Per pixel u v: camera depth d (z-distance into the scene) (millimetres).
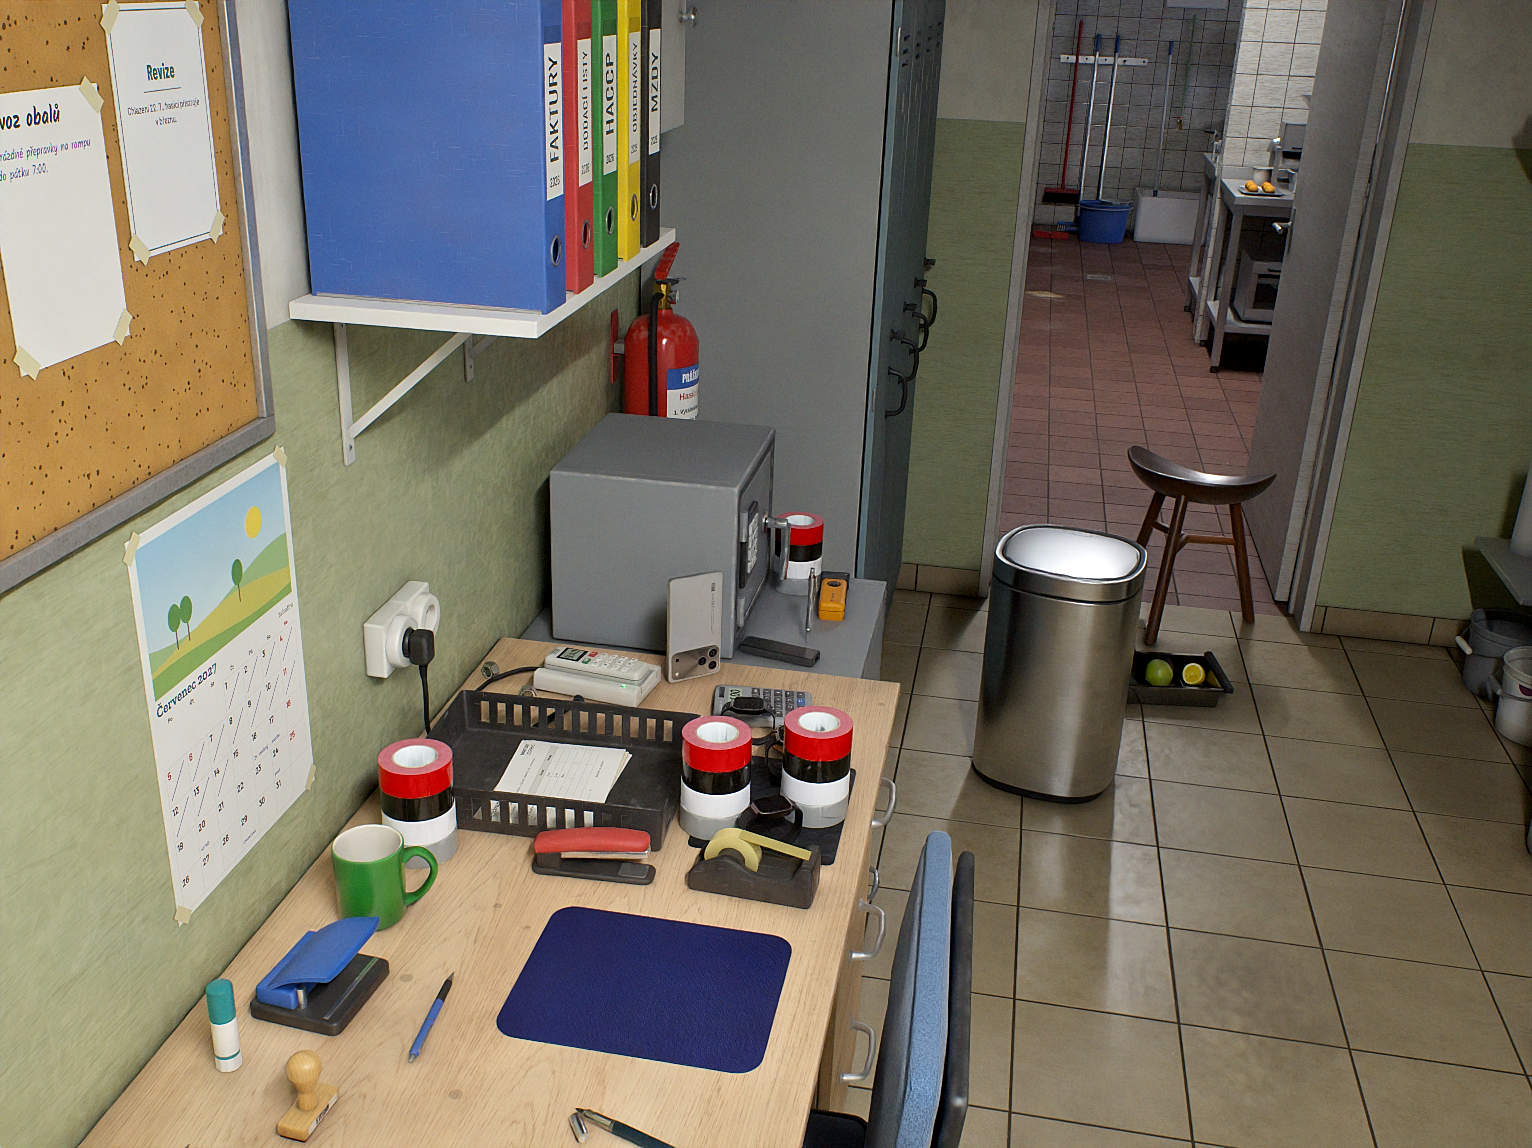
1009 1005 2724
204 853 1522
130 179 1261
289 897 1708
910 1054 1291
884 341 3073
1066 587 3177
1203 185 8161
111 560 1310
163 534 1386
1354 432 4093
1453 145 3775
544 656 2317
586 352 2694
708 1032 1515
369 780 1923
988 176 4022
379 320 1564
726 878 1728
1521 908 3068
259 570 1574
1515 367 3949
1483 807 3441
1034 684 3287
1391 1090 2549
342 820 1853
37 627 1217
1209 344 7704
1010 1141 2408
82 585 1272
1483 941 2957
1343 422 4089
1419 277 3909
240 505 1521
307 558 1684
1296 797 3457
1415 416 4046
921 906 1506
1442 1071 2598
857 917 2231
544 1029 1510
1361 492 4152
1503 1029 2709
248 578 1553
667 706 2176
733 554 2341
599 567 2394
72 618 1263
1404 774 3572
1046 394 6681
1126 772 3536
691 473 2357
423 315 1552
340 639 1792
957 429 4306
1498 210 3812
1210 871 3156
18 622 1193
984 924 2953
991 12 3865
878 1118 1492
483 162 1512
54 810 1266
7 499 1150
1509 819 3395
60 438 1206
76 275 1202
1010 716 3344
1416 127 3776
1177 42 10536
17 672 1198
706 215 2934
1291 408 4583
